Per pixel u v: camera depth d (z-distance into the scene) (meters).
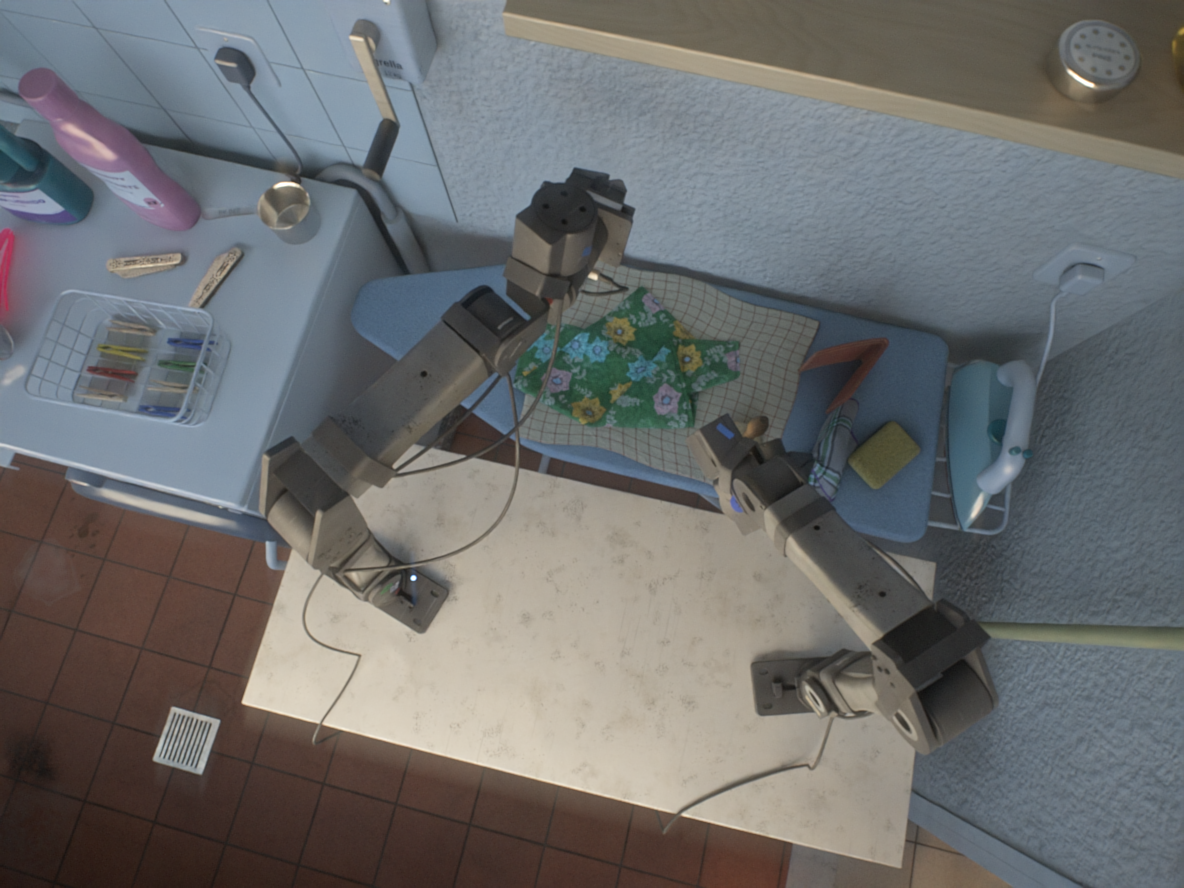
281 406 0.980
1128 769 0.750
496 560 0.998
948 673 0.575
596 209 0.581
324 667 0.961
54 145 1.068
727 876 1.659
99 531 1.865
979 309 1.005
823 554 0.633
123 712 1.750
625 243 0.693
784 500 0.677
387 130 0.769
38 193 0.952
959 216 0.822
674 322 1.064
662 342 1.055
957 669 0.575
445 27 0.734
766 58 0.445
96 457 0.943
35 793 1.702
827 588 0.621
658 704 0.949
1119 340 0.935
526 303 0.649
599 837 1.681
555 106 0.812
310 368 1.037
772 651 0.966
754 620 0.977
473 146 0.927
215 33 0.817
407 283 1.085
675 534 1.007
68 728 1.740
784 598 0.984
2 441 0.948
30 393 0.966
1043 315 0.978
